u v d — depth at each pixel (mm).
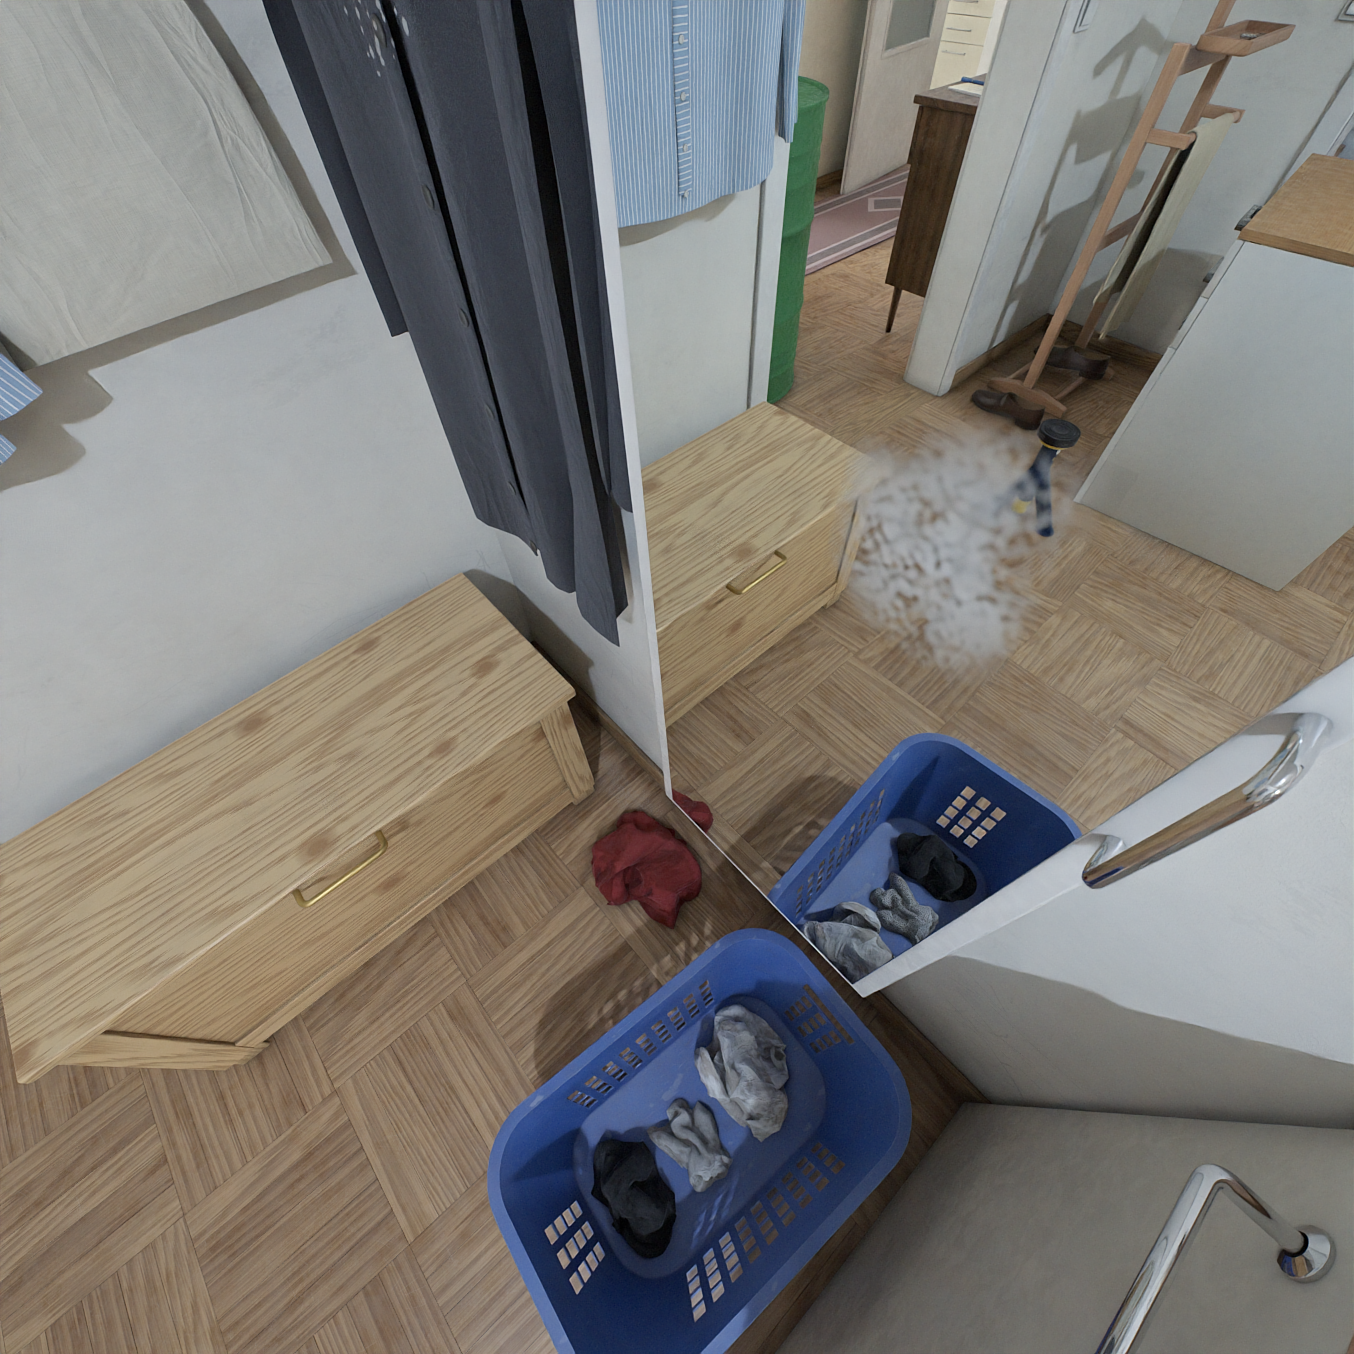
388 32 432
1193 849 406
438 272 621
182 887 871
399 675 1078
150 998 838
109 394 737
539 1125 913
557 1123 968
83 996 789
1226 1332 378
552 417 660
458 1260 961
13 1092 1115
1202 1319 398
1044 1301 531
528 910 1284
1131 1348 349
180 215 635
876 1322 729
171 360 758
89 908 857
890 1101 865
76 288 617
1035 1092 839
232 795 954
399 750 990
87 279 618
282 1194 1017
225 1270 961
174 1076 1125
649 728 1267
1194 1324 400
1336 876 339
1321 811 325
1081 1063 692
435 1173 1029
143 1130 1076
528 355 601
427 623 1145
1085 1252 537
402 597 1243
